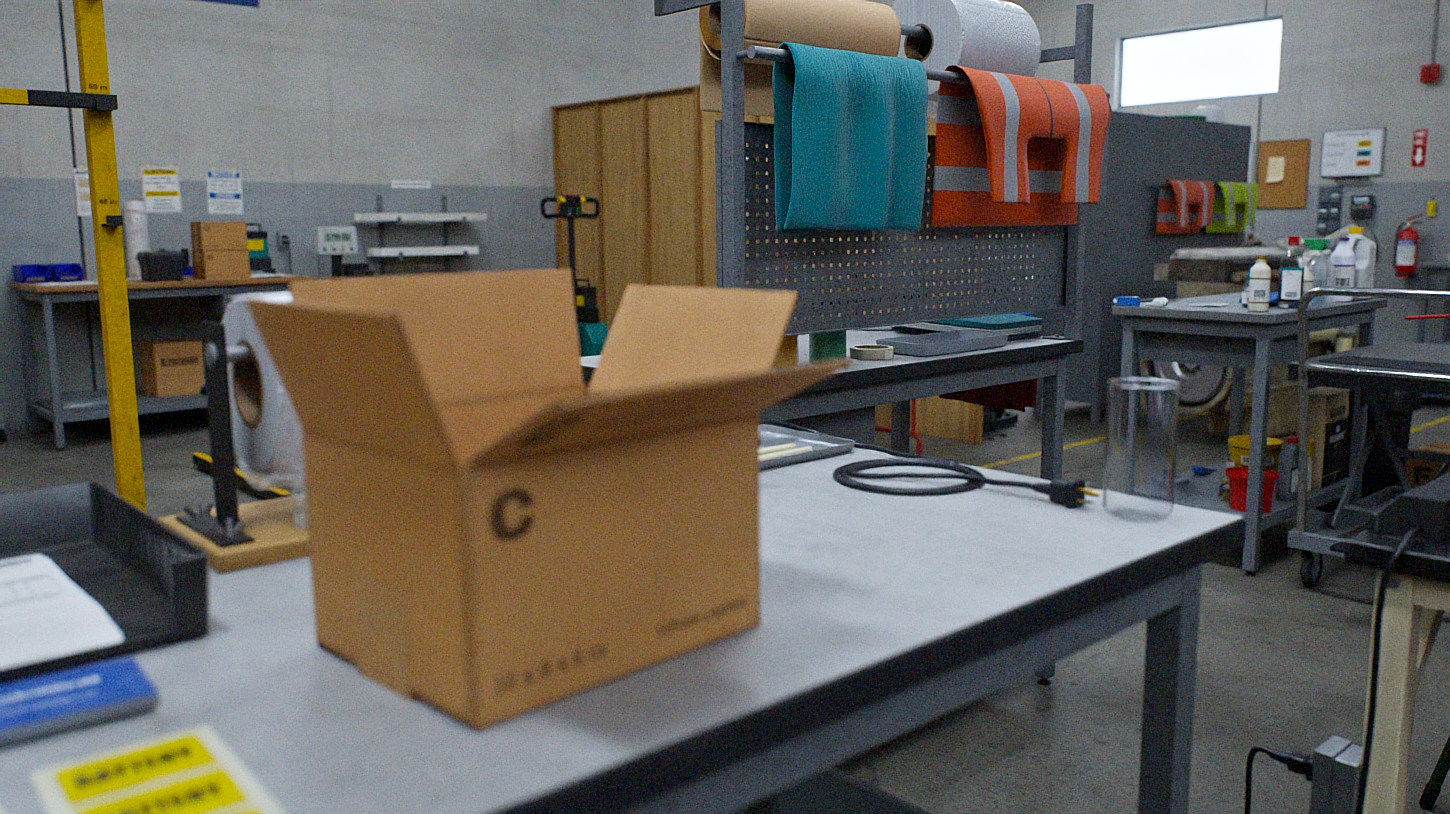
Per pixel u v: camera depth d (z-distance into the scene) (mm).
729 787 762
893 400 2436
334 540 794
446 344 897
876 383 2393
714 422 817
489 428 926
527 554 709
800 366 741
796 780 806
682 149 7802
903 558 1048
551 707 731
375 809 605
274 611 918
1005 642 908
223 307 6752
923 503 1252
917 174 2239
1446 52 9155
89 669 766
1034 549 1074
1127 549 1071
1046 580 981
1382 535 1256
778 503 1257
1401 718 1239
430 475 693
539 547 715
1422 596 1212
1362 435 4396
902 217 2238
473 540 679
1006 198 2409
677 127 7817
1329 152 9878
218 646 842
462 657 691
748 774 773
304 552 1067
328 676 785
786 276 2203
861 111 2122
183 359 6879
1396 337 9646
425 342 884
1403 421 4547
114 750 674
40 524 1076
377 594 757
